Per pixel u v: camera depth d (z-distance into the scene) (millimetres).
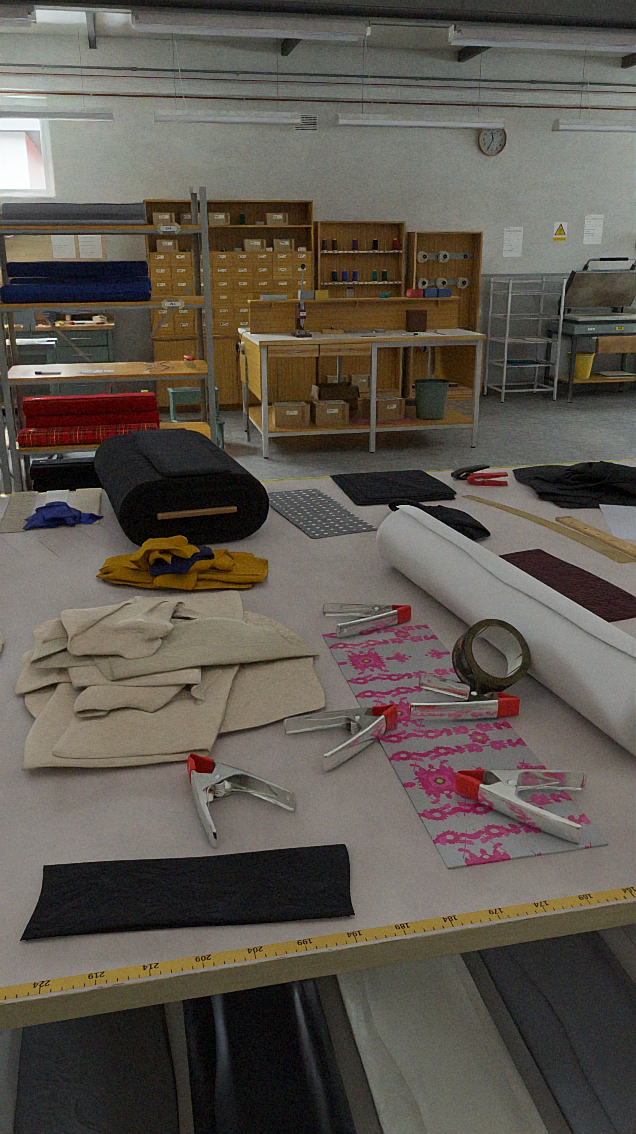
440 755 1186
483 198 9148
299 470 6551
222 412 8896
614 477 2427
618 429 7957
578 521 2177
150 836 1030
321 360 9337
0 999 807
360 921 898
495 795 1057
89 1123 1333
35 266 4849
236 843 1017
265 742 1225
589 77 8973
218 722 1234
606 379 9451
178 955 857
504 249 9365
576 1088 1332
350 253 9040
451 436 7702
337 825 1048
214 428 5039
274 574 1858
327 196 8824
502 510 2301
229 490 2013
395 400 7200
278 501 2385
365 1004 1482
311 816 1065
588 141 9180
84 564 1923
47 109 7324
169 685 1304
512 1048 1460
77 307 4681
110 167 8337
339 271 9076
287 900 919
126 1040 1472
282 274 8645
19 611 1675
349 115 7825
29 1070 1418
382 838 1025
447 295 7317
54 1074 1412
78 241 8457
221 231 8711
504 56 8740
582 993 1498
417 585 1792
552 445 7330
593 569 1876
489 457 6923
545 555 1941
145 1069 1420
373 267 9134
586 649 1236
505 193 9178
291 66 8376
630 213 9522
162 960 851
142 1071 1416
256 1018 1452
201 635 1449
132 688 1295
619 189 9412
